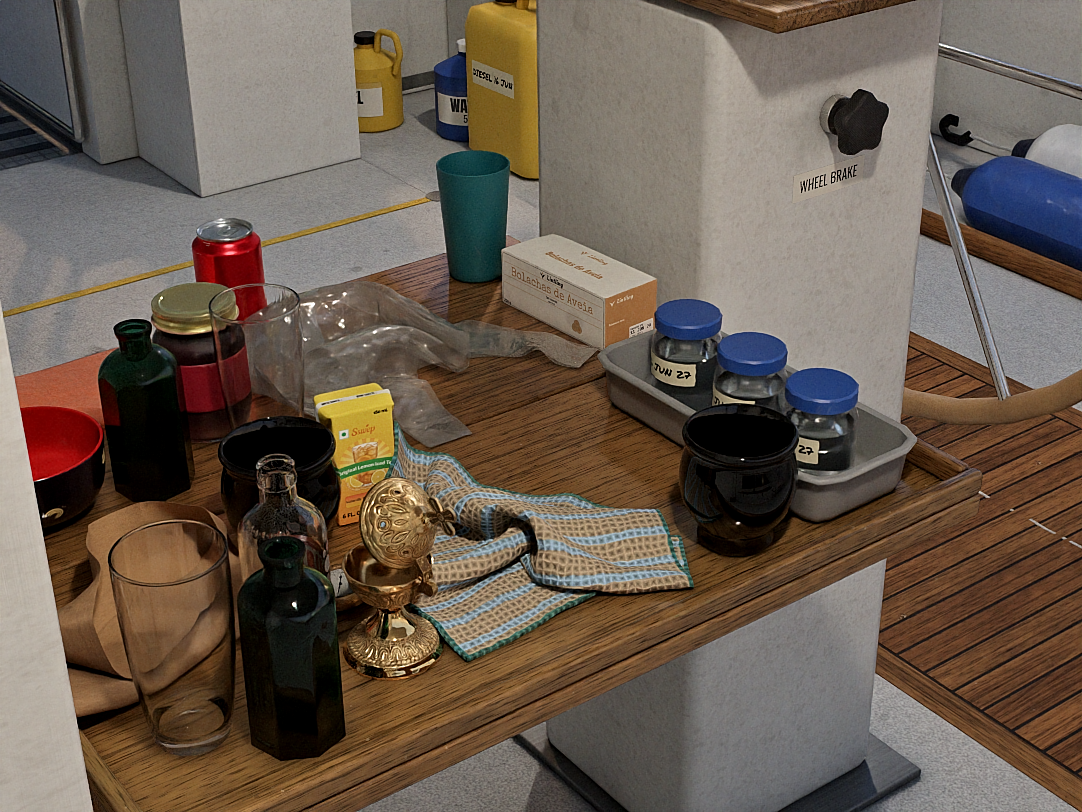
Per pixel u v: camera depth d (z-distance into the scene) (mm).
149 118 4160
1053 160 3776
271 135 4083
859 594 2054
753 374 1435
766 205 1693
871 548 1358
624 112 1715
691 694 1943
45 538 1379
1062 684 2371
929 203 3946
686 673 1933
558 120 1815
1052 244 3549
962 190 3754
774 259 1731
